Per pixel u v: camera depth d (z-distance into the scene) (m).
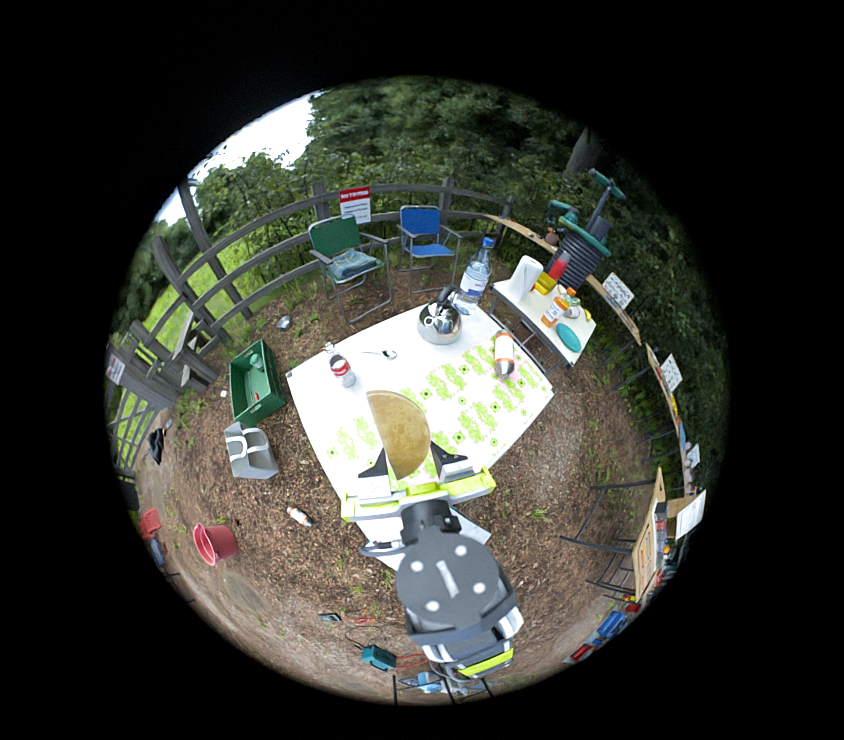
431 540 0.088
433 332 0.543
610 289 1.207
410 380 0.535
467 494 0.186
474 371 0.566
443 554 0.079
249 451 0.688
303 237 1.056
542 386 0.573
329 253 1.155
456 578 0.065
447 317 0.524
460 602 0.051
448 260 2.113
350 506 0.166
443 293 0.460
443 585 0.062
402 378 0.535
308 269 1.373
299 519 0.787
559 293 0.923
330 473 0.406
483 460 0.454
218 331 1.079
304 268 1.333
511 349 0.537
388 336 0.596
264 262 1.230
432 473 0.431
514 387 0.557
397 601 0.650
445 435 0.475
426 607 0.051
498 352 0.547
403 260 2.000
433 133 1.977
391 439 0.231
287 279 1.299
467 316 0.675
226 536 0.540
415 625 0.051
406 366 0.553
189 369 0.820
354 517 0.159
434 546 0.084
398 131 2.734
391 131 2.736
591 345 1.799
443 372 0.554
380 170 0.998
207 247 0.500
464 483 0.199
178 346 0.599
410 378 0.537
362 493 0.173
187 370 0.812
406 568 0.073
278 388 1.128
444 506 0.164
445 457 0.225
